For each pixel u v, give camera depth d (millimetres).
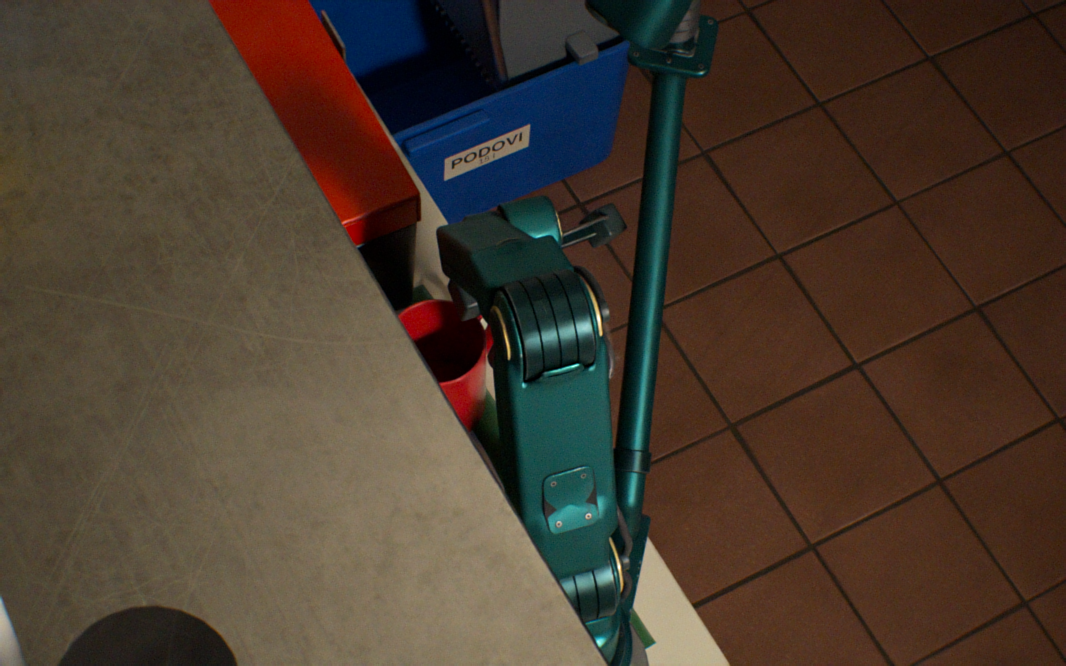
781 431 2895
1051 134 3194
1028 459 2881
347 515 933
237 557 920
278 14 1864
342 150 1783
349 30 3050
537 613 910
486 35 2767
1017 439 2900
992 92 3232
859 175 3136
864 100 3214
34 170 1030
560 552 1463
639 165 3133
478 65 2936
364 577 917
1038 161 3162
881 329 2989
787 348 2969
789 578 2774
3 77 1062
